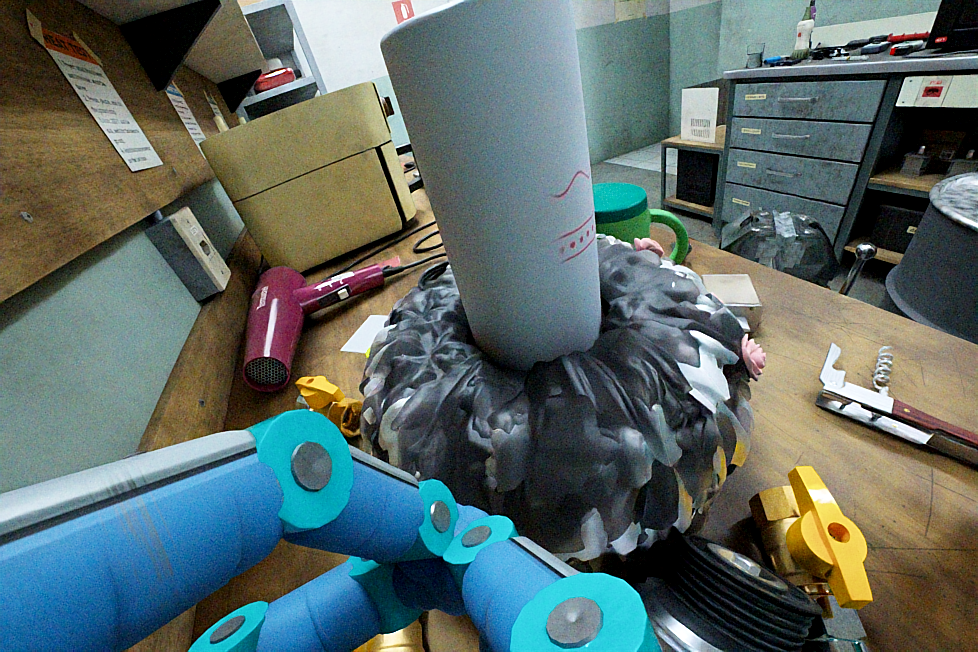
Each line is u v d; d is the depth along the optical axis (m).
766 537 0.159
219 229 0.675
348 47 2.330
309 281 0.628
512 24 0.099
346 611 0.057
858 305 0.279
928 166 1.151
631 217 0.295
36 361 0.201
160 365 0.327
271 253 0.608
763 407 0.234
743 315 0.284
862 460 0.187
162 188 0.453
